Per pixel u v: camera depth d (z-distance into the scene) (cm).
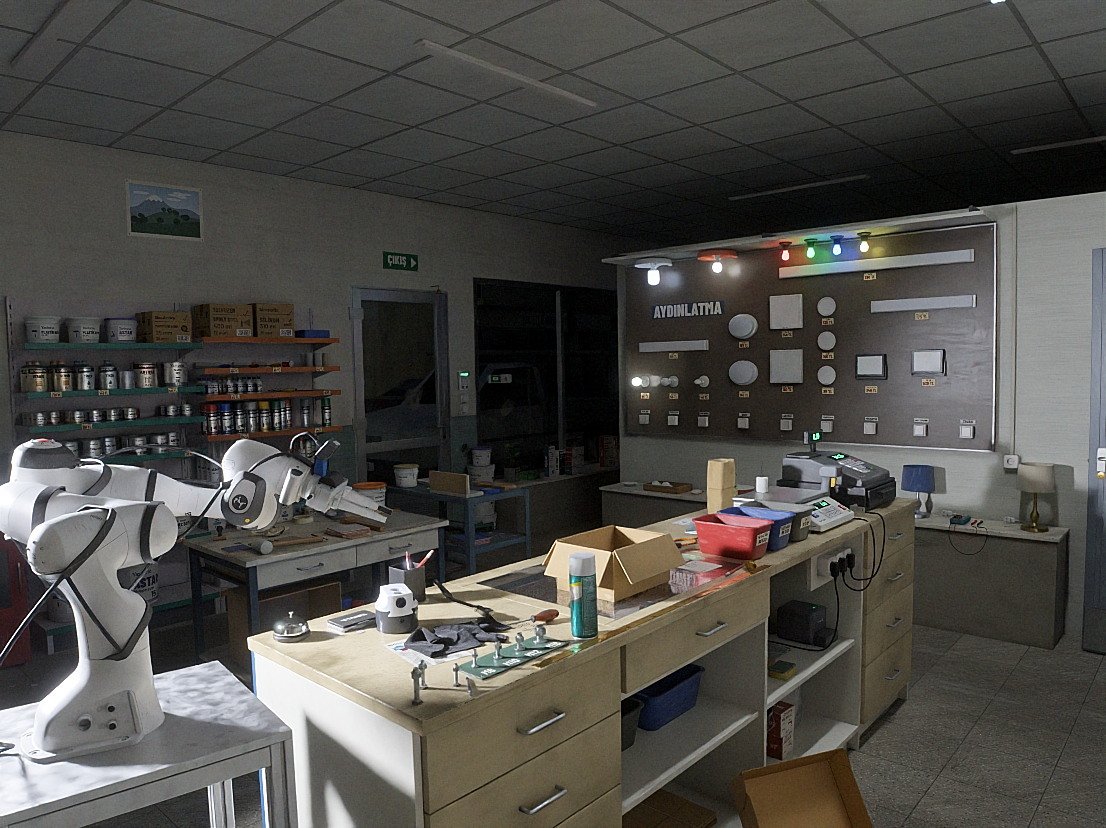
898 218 464.3
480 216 703.6
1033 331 419.1
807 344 503.8
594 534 224.9
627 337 601.8
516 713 153.6
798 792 219.8
